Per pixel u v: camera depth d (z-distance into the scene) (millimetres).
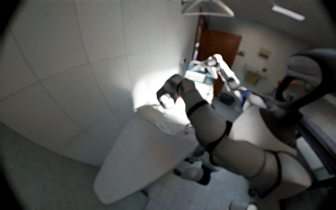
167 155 250
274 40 732
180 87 204
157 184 650
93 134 316
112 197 112
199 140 135
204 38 1619
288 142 57
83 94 228
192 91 179
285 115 77
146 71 532
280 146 65
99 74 264
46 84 92
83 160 264
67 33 92
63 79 140
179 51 812
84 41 152
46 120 105
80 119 238
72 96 187
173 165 223
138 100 586
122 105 462
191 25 754
